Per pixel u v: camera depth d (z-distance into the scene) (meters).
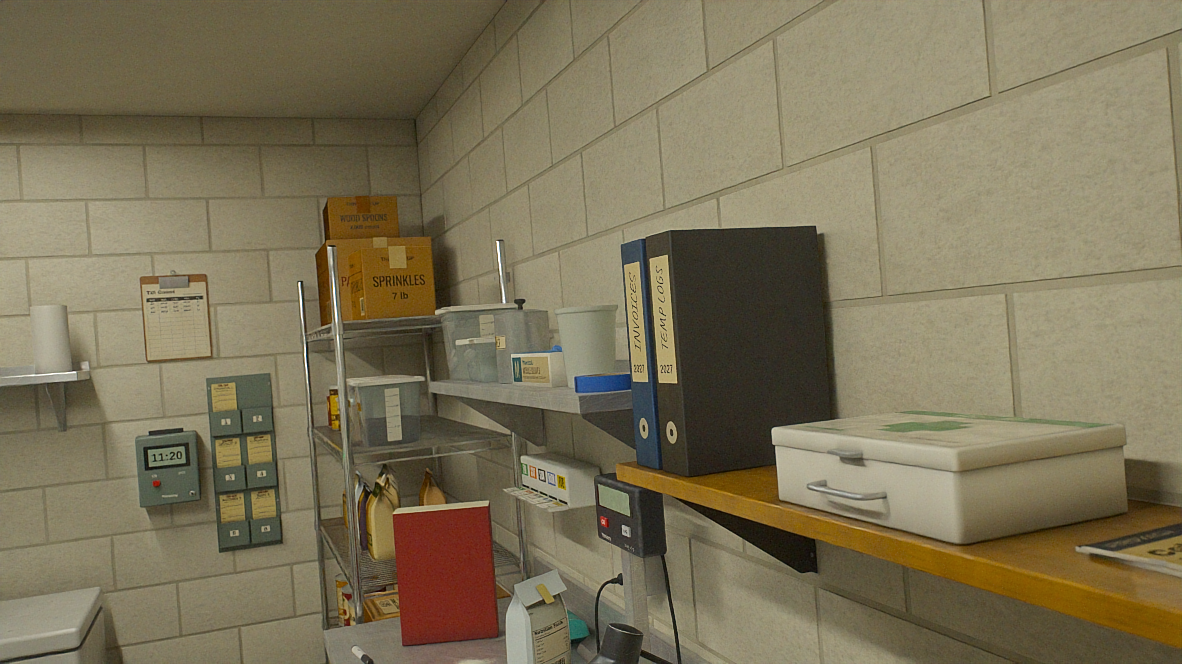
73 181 3.386
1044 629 0.992
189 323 3.507
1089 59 0.894
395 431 2.664
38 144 3.351
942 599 1.134
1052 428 0.825
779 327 1.260
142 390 3.448
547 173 2.368
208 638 3.505
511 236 2.696
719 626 1.675
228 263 3.568
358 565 2.509
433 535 2.250
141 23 2.547
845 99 1.240
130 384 3.434
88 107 3.314
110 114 3.426
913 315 1.147
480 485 3.246
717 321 1.223
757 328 1.246
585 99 2.093
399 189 3.814
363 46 2.879
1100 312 0.902
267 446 3.592
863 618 1.282
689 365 1.205
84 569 3.363
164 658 3.449
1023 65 0.966
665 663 1.302
